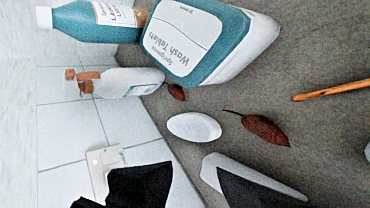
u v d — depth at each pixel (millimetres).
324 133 140
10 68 405
